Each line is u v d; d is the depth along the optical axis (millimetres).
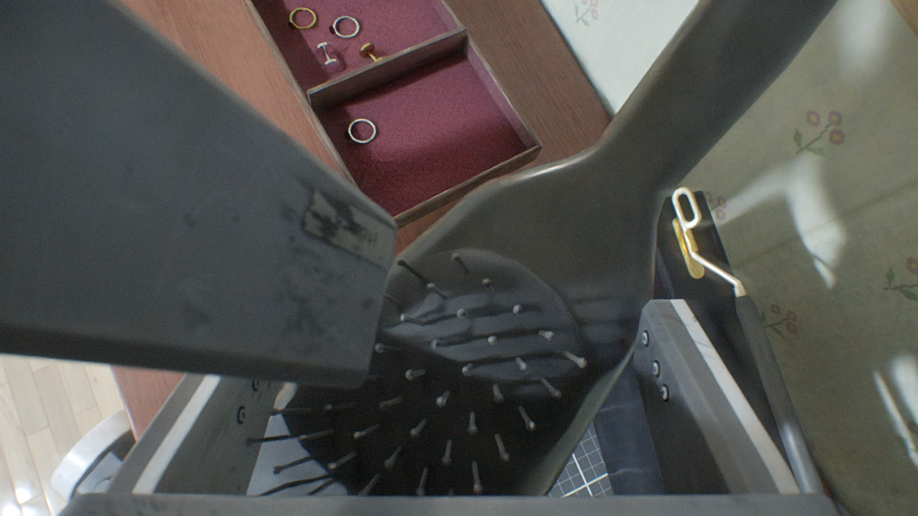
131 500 68
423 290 135
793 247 419
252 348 51
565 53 572
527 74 559
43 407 1218
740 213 455
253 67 522
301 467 131
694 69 141
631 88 516
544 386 131
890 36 297
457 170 440
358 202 62
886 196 336
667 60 144
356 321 61
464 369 116
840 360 420
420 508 67
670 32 443
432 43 436
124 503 68
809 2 143
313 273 57
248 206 51
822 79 344
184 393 102
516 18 577
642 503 67
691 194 316
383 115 445
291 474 131
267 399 129
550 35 576
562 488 450
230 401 109
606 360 136
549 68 564
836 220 375
